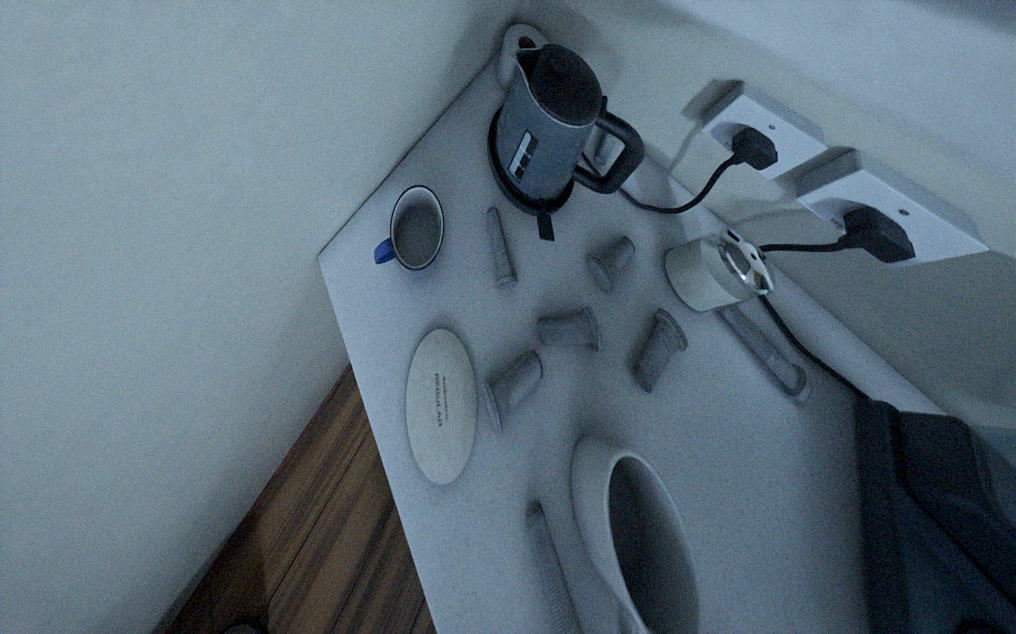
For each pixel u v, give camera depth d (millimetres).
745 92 362
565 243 436
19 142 136
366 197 468
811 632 249
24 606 265
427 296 391
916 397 341
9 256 151
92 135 156
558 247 433
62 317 184
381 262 385
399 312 379
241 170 245
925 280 311
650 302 393
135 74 159
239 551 717
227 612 667
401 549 724
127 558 369
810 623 251
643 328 375
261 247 311
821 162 344
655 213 468
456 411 316
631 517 280
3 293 155
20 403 186
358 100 335
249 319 353
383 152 446
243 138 233
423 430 308
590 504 256
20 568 243
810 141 323
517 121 415
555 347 361
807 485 298
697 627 205
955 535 258
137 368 249
